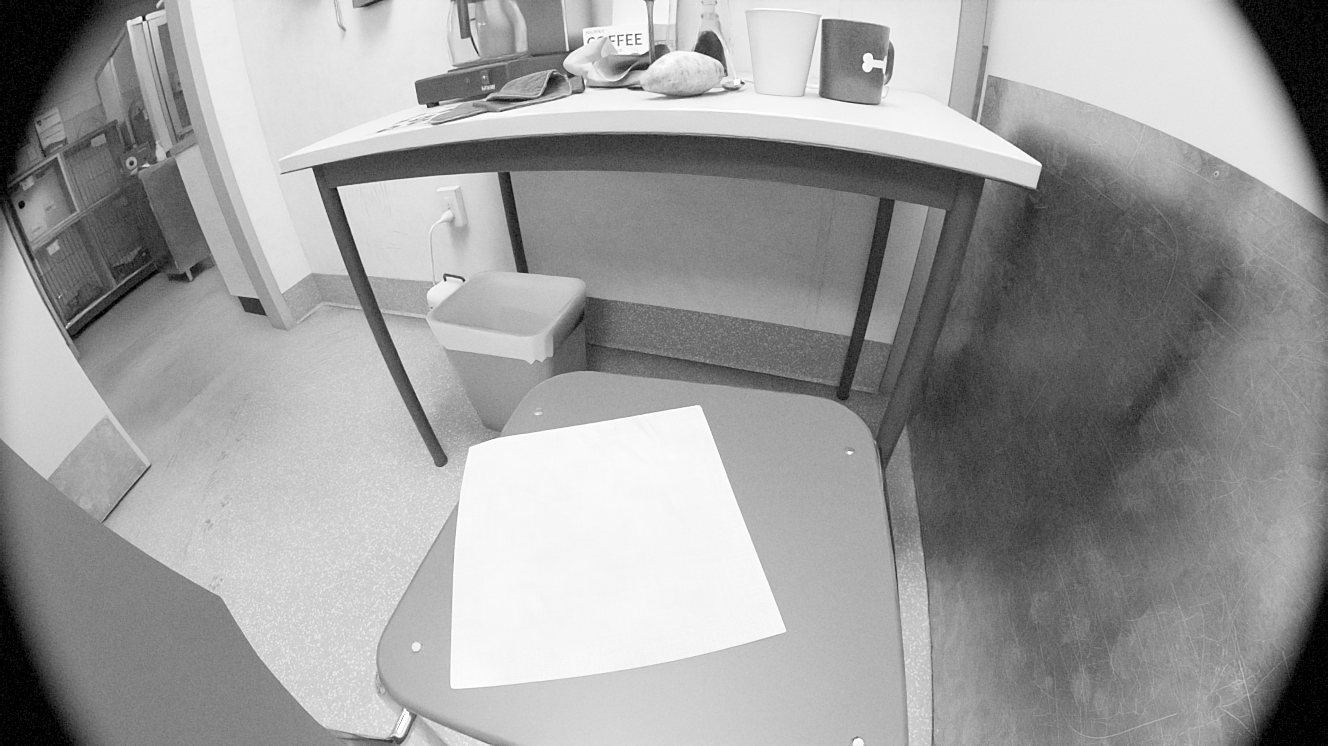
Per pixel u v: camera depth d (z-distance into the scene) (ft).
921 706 1.986
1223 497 0.612
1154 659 0.702
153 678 0.238
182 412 4.016
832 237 3.234
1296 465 0.396
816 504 1.354
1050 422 1.524
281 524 2.944
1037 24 1.402
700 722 0.908
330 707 1.976
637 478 1.450
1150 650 0.729
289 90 3.598
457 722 0.894
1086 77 1.144
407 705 0.915
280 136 4.046
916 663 2.178
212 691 0.318
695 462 1.496
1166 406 0.874
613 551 1.260
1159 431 0.895
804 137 1.181
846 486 1.396
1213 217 0.657
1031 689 1.215
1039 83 1.508
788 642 1.043
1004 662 1.457
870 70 1.382
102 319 7.123
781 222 3.293
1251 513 0.510
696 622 1.096
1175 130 0.744
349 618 2.434
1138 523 0.924
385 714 2.005
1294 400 0.418
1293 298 0.415
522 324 3.690
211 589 2.423
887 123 1.146
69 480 2.276
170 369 4.786
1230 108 0.504
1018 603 1.492
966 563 2.059
